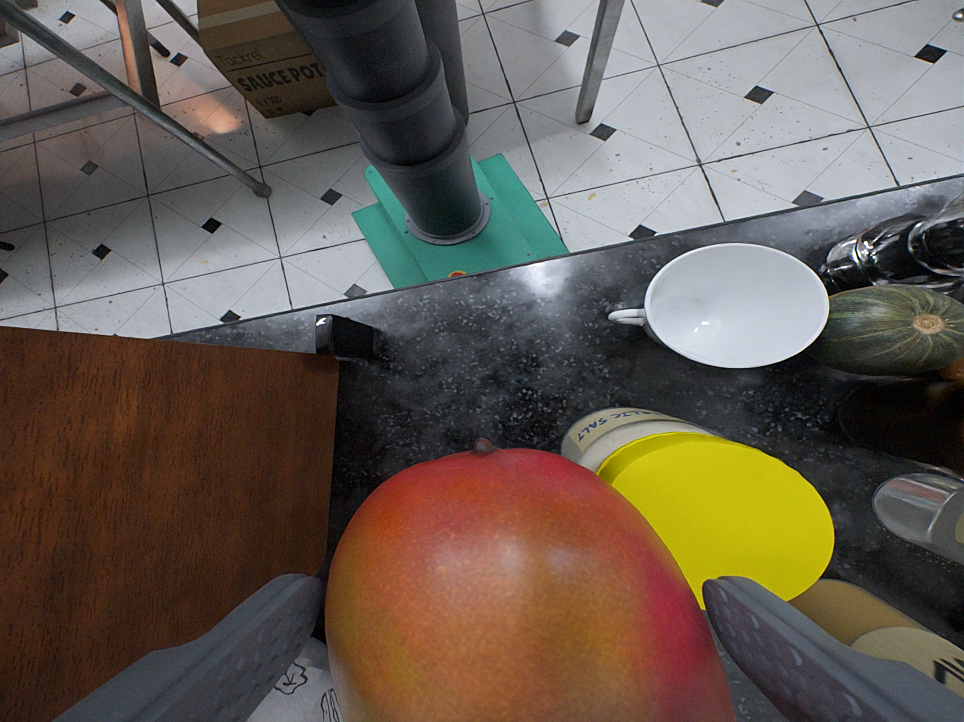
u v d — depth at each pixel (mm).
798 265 162
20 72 1184
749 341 185
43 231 1100
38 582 95
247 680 54
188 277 1013
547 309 239
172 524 132
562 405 231
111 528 112
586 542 64
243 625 58
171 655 50
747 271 180
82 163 1108
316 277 960
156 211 1052
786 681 53
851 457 206
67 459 101
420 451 240
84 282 1059
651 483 123
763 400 216
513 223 651
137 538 120
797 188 821
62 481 100
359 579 65
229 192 1025
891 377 208
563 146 907
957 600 193
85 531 105
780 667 53
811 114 834
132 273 1040
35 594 94
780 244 224
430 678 50
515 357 238
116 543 113
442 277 658
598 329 233
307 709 173
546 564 58
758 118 850
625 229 864
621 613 56
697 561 119
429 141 402
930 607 194
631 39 913
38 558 95
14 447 90
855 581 200
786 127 839
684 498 121
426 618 55
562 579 57
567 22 941
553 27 945
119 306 1034
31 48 1189
